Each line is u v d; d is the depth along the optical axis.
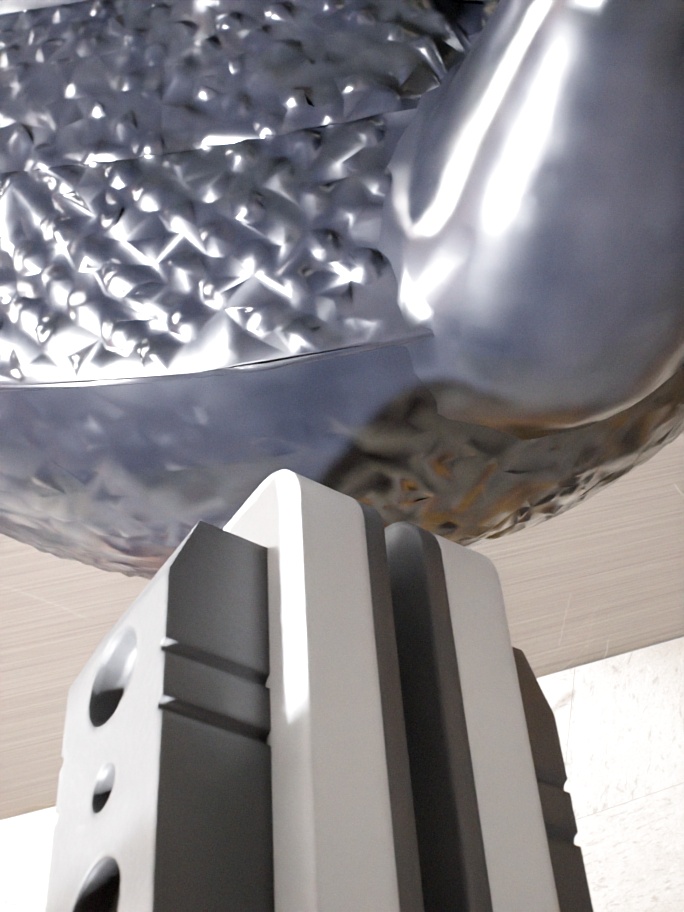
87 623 0.225
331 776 0.070
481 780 0.077
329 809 0.068
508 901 0.071
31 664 0.223
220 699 0.075
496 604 0.089
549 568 0.269
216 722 0.074
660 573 0.284
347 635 0.078
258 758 0.073
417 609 0.086
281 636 0.079
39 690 0.226
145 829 0.067
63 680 0.227
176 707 0.073
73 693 0.086
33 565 0.217
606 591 0.279
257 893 0.067
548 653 0.277
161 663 0.074
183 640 0.076
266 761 0.074
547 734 0.090
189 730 0.072
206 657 0.077
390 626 0.081
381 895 0.066
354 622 0.079
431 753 0.078
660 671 1.668
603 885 1.767
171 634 0.076
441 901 0.072
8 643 0.220
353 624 0.079
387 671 0.078
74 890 0.072
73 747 0.082
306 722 0.072
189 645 0.076
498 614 0.088
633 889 1.800
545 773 0.087
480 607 0.088
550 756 0.088
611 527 0.273
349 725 0.073
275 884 0.068
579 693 1.615
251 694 0.076
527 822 0.076
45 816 1.327
